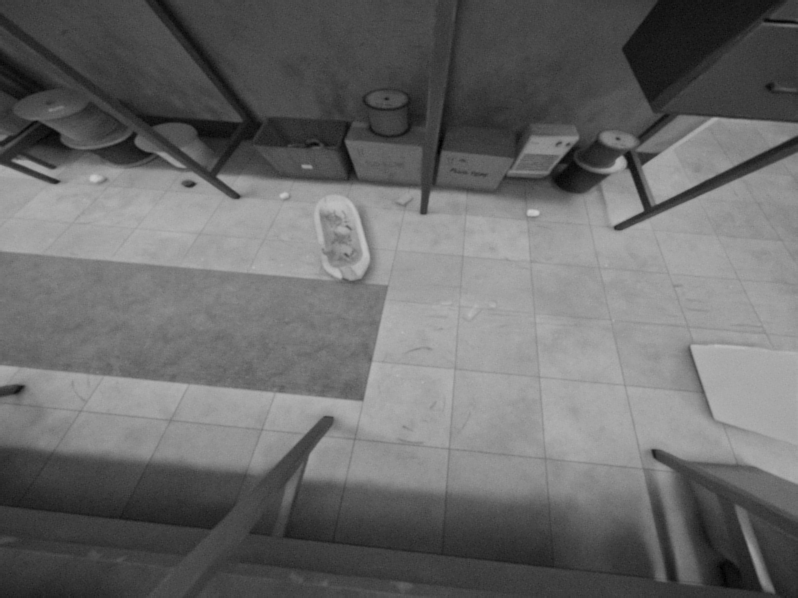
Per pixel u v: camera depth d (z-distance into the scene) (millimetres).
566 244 925
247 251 884
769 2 316
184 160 755
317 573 373
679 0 447
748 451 640
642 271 878
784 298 841
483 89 813
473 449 631
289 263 865
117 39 761
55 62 480
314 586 356
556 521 571
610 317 798
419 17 638
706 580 533
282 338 745
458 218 971
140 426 639
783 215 1011
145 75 874
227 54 776
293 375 697
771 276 879
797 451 642
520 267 876
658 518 577
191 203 979
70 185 1009
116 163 1057
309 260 872
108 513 562
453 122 954
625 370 725
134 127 629
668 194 1052
